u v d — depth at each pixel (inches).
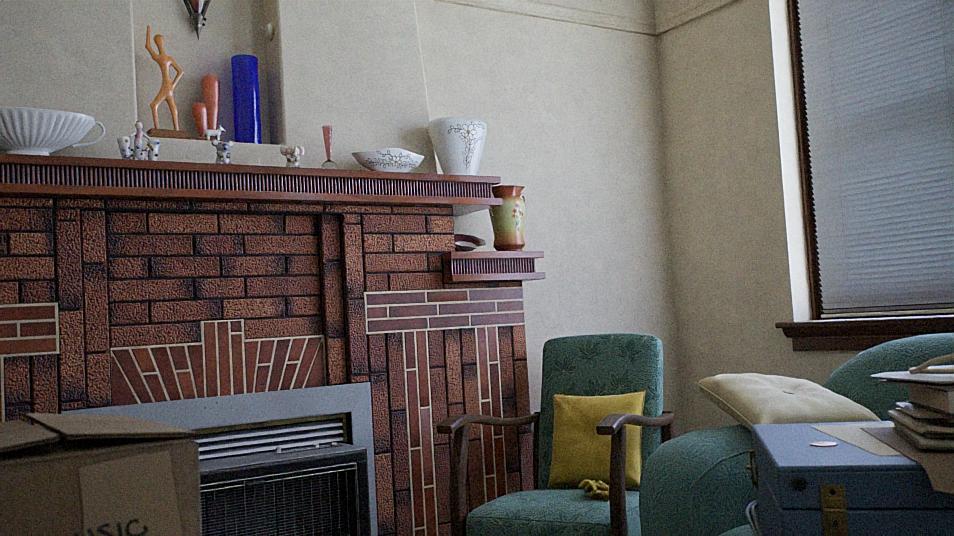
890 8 122.22
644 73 151.92
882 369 87.45
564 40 143.23
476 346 119.31
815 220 133.37
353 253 110.89
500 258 120.27
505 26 137.27
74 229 94.26
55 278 93.12
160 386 99.03
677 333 151.07
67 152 99.28
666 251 151.30
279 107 113.75
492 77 135.21
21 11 98.06
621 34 149.85
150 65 109.79
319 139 115.23
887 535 37.47
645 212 149.49
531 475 122.20
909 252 120.21
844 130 128.28
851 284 128.02
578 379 117.56
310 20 115.93
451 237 118.58
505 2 136.73
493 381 120.21
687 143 148.27
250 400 102.02
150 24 110.20
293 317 107.95
